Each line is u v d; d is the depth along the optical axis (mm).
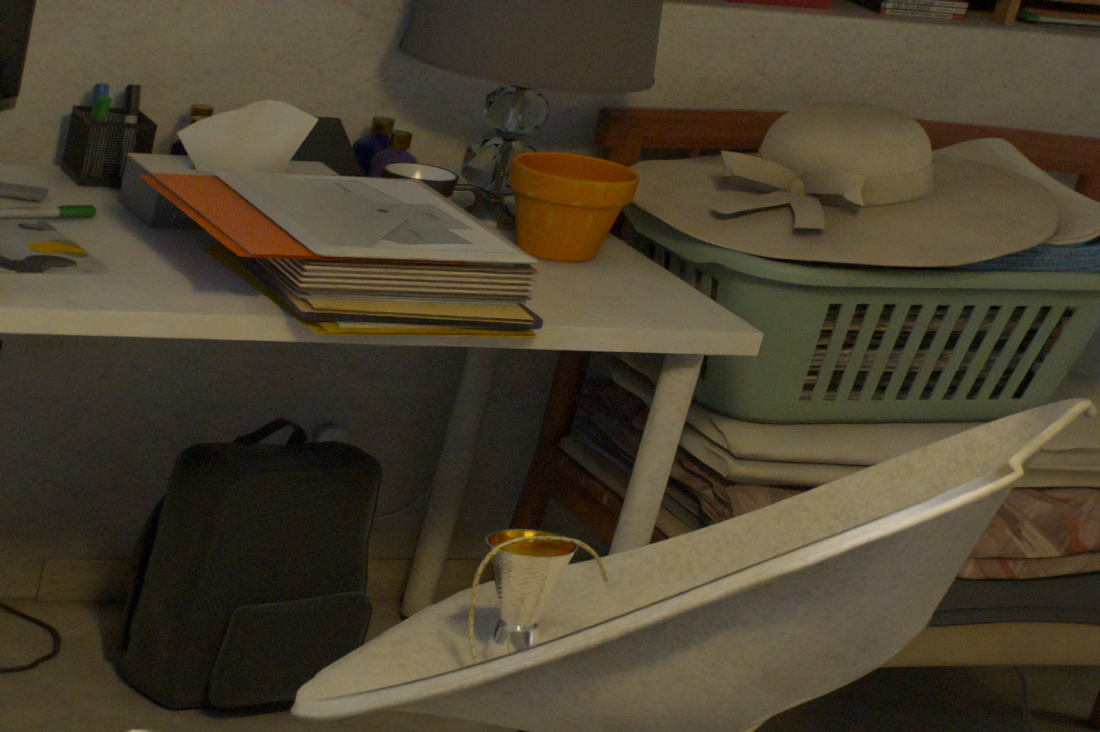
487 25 3440
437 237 3182
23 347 3694
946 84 3999
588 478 3800
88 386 3751
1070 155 4044
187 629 3540
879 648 2540
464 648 2789
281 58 3636
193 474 3516
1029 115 4071
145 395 3786
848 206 3534
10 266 3118
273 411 3863
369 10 3648
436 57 3480
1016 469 2422
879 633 2513
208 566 3511
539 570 2718
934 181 3666
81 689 3620
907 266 3427
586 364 3900
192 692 3580
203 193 3243
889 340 3558
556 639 2519
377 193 3331
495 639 2767
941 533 2445
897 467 2808
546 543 2778
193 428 3833
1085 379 4050
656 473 3406
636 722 2539
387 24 3665
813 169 3478
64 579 3859
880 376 3591
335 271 3089
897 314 3535
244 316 3082
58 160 3594
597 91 3474
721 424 3554
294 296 3102
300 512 3550
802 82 3917
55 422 3758
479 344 3199
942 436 3650
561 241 3475
